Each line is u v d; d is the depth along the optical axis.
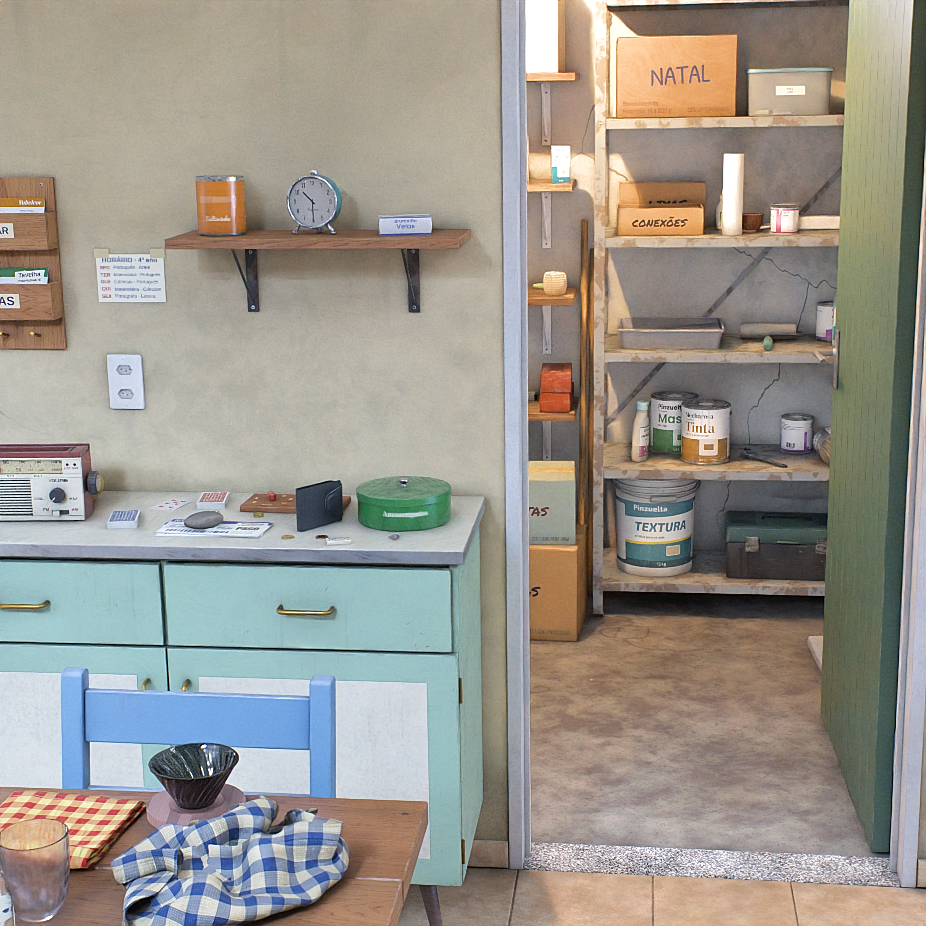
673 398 5.223
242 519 3.161
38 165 3.268
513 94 3.118
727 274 5.257
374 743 3.035
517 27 3.113
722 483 5.423
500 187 3.167
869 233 3.591
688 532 5.187
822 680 4.293
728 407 5.077
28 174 3.275
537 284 5.270
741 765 4.025
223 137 3.209
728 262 5.247
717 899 3.368
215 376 3.328
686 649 4.857
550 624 4.936
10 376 3.382
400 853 1.959
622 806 3.806
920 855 3.391
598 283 4.911
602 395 4.991
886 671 3.448
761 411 5.349
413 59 3.129
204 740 2.215
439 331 3.250
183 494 3.366
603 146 4.813
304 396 3.316
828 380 5.299
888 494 3.357
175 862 1.830
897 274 3.258
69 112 3.235
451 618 2.976
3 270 3.313
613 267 5.295
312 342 3.287
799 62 5.075
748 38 5.077
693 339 4.981
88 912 1.832
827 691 4.202
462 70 3.123
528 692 3.477
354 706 3.022
